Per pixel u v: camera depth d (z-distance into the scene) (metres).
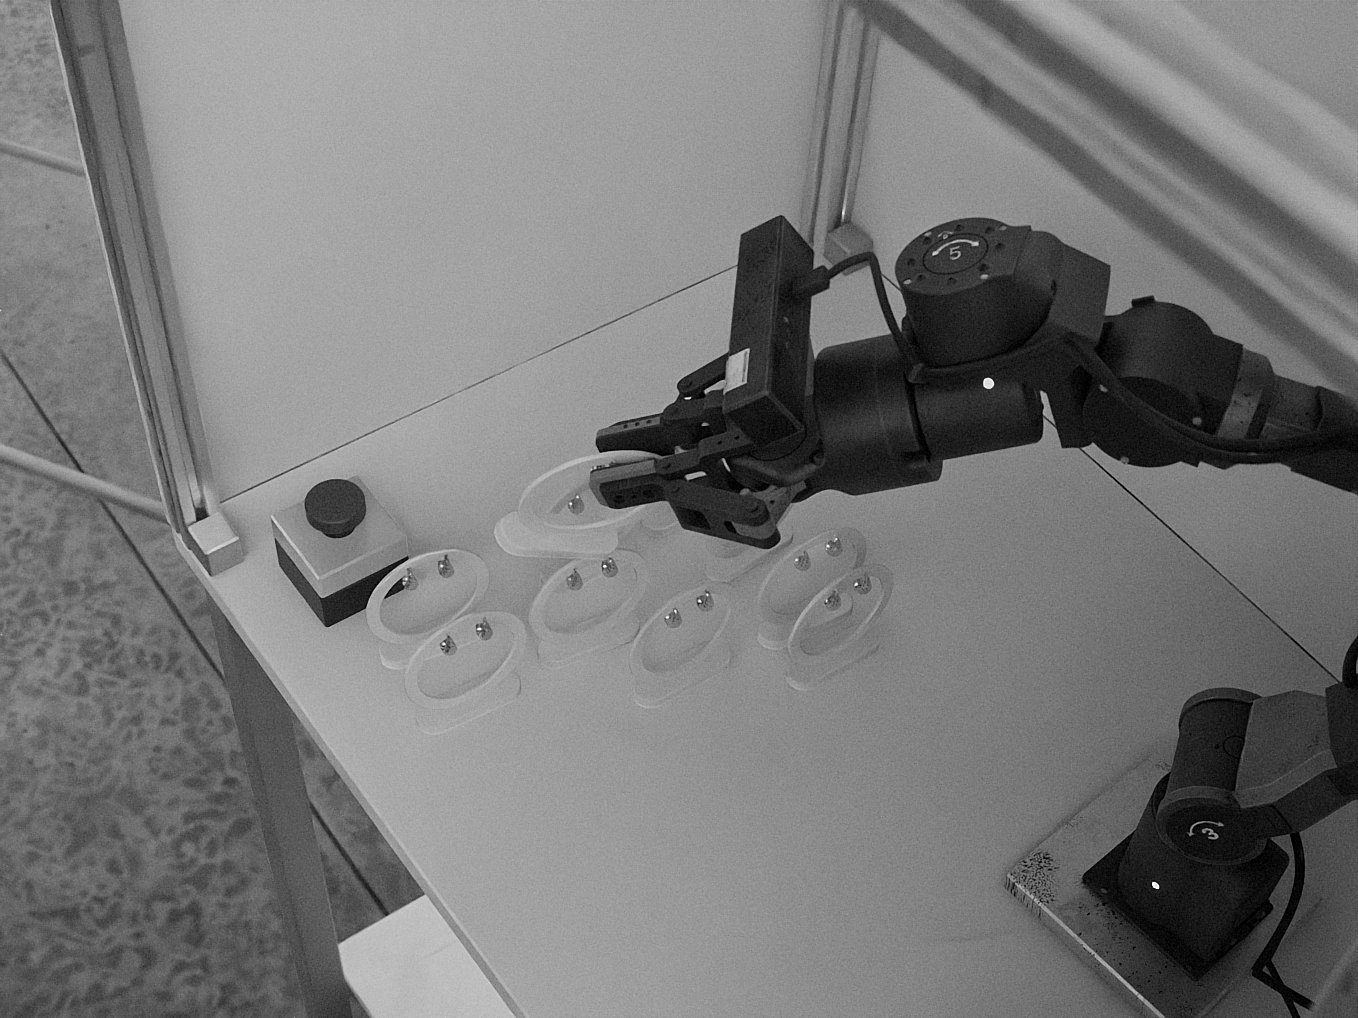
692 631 1.268
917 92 1.359
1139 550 1.330
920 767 1.206
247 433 1.294
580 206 1.343
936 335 0.841
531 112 1.248
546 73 1.231
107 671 2.329
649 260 1.433
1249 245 0.352
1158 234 0.365
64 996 2.048
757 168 1.435
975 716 1.233
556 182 1.310
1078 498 1.359
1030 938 1.130
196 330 1.200
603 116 1.293
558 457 1.364
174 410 1.203
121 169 1.048
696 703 1.231
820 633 1.271
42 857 2.158
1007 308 0.825
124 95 1.006
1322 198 0.333
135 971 2.072
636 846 1.161
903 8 0.399
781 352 0.843
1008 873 1.140
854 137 1.432
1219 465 0.841
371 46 1.127
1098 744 1.222
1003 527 1.338
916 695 1.242
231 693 1.453
